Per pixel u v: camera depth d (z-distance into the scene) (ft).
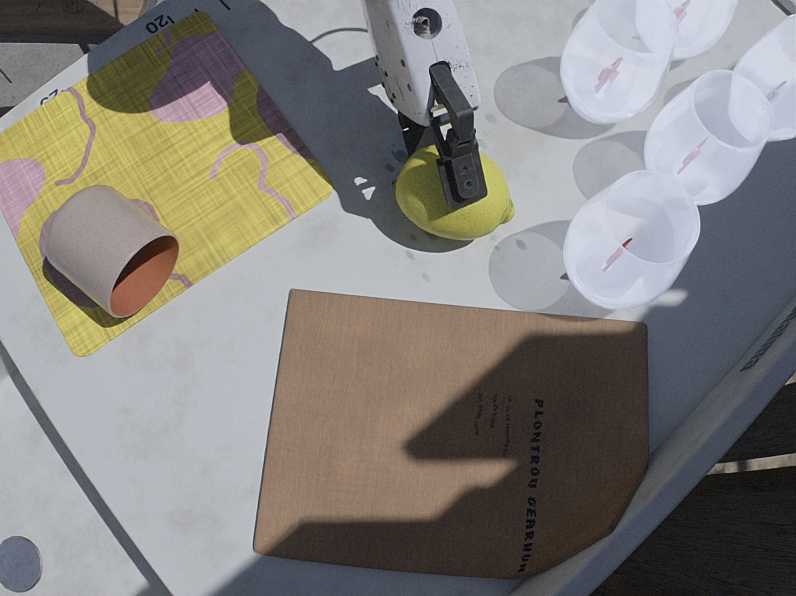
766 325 1.858
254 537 1.678
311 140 1.999
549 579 1.477
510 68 2.084
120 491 1.703
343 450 1.733
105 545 2.140
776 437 2.559
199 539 1.673
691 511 2.659
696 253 1.917
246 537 1.678
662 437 1.764
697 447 1.471
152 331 1.828
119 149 1.978
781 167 2.008
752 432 2.855
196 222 1.913
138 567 2.123
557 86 2.069
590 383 1.790
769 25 2.174
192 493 1.707
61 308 1.834
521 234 1.924
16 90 5.491
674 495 1.437
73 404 1.765
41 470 2.205
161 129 1.998
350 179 1.964
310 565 1.661
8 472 2.199
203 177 1.954
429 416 1.761
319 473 1.715
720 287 1.889
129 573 2.116
